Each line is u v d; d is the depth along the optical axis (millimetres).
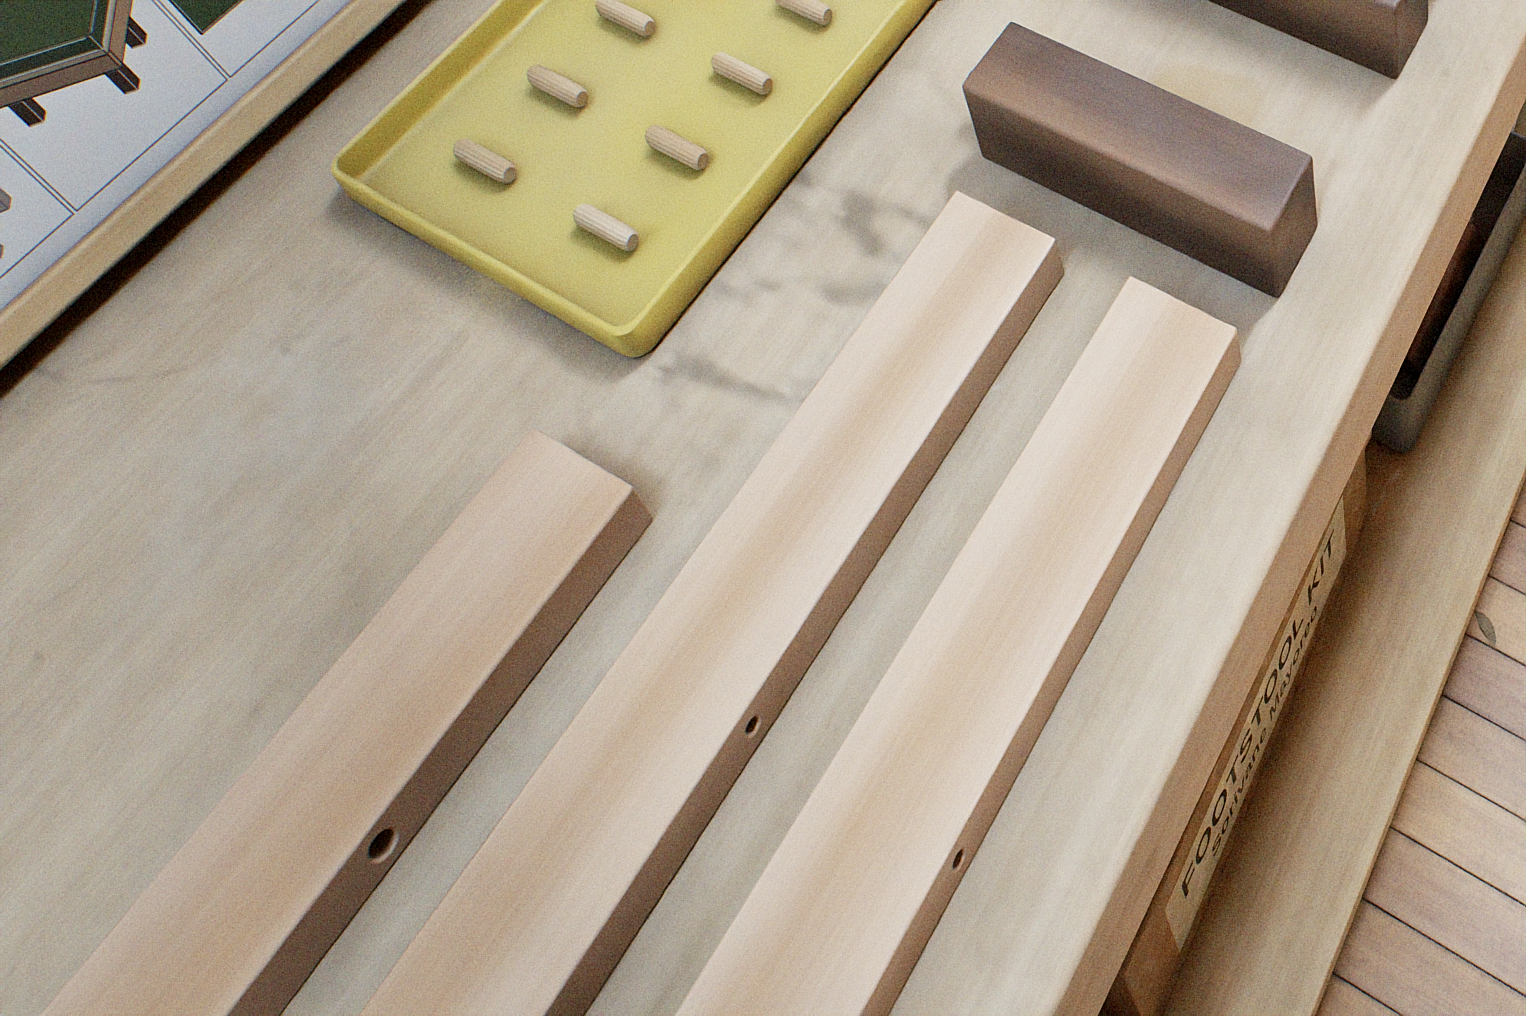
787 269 564
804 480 492
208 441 521
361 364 539
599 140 595
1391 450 1306
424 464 516
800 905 417
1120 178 554
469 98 608
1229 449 521
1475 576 1238
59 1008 401
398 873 439
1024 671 455
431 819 448
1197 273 564
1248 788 1112
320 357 541
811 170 591
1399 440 1286
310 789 434
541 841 426
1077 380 514
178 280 560
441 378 536
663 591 490
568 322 543
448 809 450
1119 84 567
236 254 567
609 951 420
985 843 445
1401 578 1237
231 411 528
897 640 481
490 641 460
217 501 508
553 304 538
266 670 474
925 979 423
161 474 513
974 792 435
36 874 439
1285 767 1148
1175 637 482
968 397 521
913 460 499
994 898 436
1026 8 643
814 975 406
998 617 465
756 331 548
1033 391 534
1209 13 642
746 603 467
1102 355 520
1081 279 562
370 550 498
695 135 597
